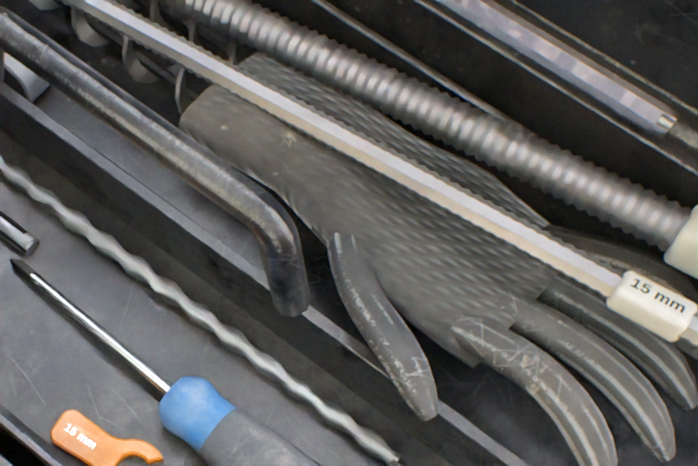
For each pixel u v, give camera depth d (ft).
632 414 1.280
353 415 1.456
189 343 1.501
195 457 1.440
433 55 1.464
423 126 1.412
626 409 1.281
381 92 1.424
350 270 1.355
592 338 1.303
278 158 1.428
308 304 1.375
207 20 1.536
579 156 1.343
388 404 1.410
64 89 1.291
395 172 1.366
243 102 1.458
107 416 1.464
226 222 1.569
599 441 1.239
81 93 1.275
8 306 1.528
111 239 1.531
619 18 1.329
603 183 1.316
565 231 1.423
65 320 1.518
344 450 1.439
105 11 1.540
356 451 1.438
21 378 1.488
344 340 1.357
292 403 1.465
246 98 1.458
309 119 1.412
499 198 1.455
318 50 1.457
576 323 1.320
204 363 1.489
